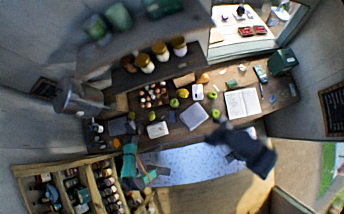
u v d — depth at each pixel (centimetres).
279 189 106.2
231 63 90.0
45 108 68.7
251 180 135.1
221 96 87.5
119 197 94.0
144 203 125.2
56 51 37.6
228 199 137.3
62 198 42.3
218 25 88.5
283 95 73.4
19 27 13.3
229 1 182.6
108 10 28.9
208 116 81.5
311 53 40.5
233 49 81.6
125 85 66.3
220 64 92.1
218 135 32.5
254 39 78.4
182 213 148.2
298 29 43.0
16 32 13.6
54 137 72.1
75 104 52.9
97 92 71.1
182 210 149.7
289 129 89.5
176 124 91.6
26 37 19.7
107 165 100.6
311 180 86.7
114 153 111.4
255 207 119.0
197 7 32.3
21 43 19.7
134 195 125.2
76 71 40.1
